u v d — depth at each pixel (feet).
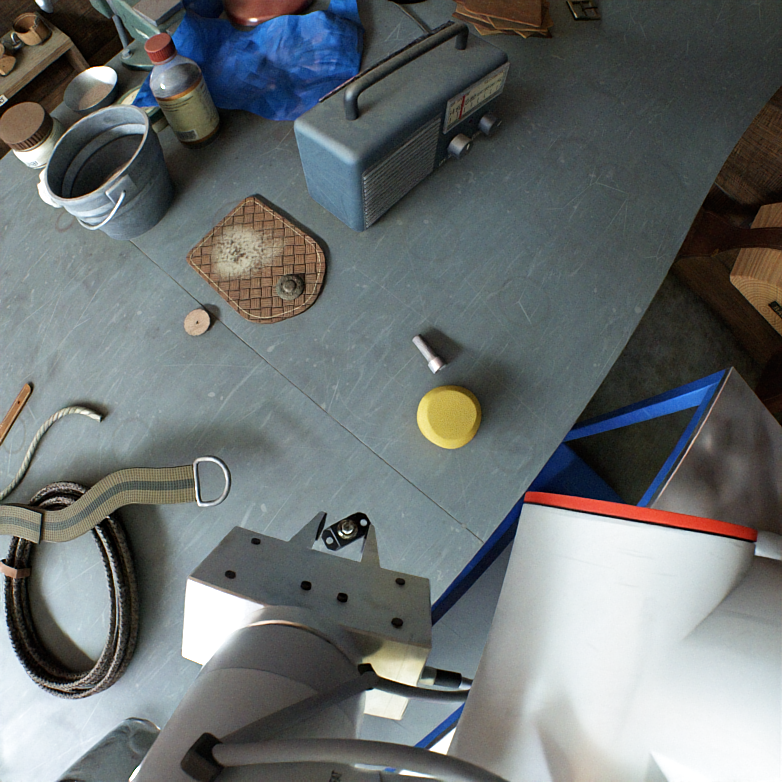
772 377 3.613
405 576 0.953
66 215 1.909
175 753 0.377
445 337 1.772
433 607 3.856
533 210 1.866
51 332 1.801
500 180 1.892
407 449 1.703
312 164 1.552
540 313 1.786
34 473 1.694
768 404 3.560
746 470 1.610
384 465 1.695
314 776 0.386
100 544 1.549
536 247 1.835
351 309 1.794
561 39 2.090
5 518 1.545
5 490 1.651
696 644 0.280
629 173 1.912
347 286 1.810
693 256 3.191
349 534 1.301
